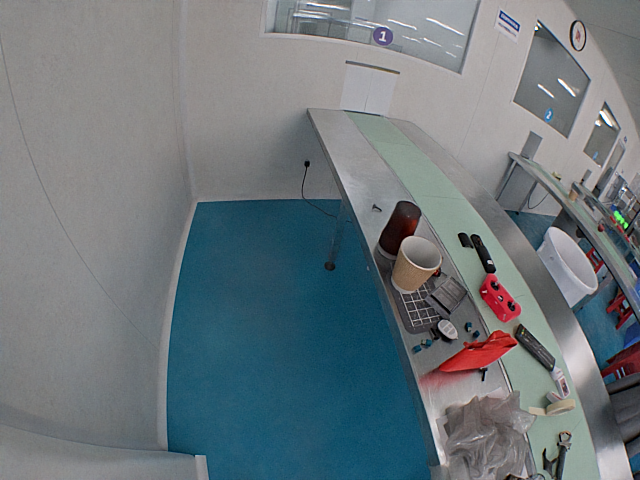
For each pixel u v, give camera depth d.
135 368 0.743
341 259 1.687
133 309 0.832
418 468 0.799
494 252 0.758
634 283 0.875
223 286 1.409
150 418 0.728
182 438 0.775
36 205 0.303
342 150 1.098
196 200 1.903
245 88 1.374
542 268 0.750
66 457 0.140
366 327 1.359
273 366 1.135
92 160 0.534
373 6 3.005
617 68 0.861
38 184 0.301
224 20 0.988
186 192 1.687
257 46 1.176
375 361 1.219
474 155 2.043
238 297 1.376
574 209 1.440
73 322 0.430
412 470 0.793
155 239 1.133
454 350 0.492
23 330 0.229
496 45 1.204
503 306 0.546
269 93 1.437
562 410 0.320
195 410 0.893
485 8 0.966
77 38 0.264
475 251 0.743
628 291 0.783
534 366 0.453
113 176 0.685
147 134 0.929
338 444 0.892
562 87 1.848
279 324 1.303
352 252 1.745
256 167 1.836
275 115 1.564
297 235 1.785
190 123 1.452
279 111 1.548
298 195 2.092
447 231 0.791
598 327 1.449
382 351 1.264
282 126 1.636
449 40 1.750
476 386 0.427
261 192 2.012
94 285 0.570
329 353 1.226
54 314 0.353
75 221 0.477
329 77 1.420
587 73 1.177
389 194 0.891
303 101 1.524
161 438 0.733
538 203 2.765
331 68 1.372
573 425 0.301
